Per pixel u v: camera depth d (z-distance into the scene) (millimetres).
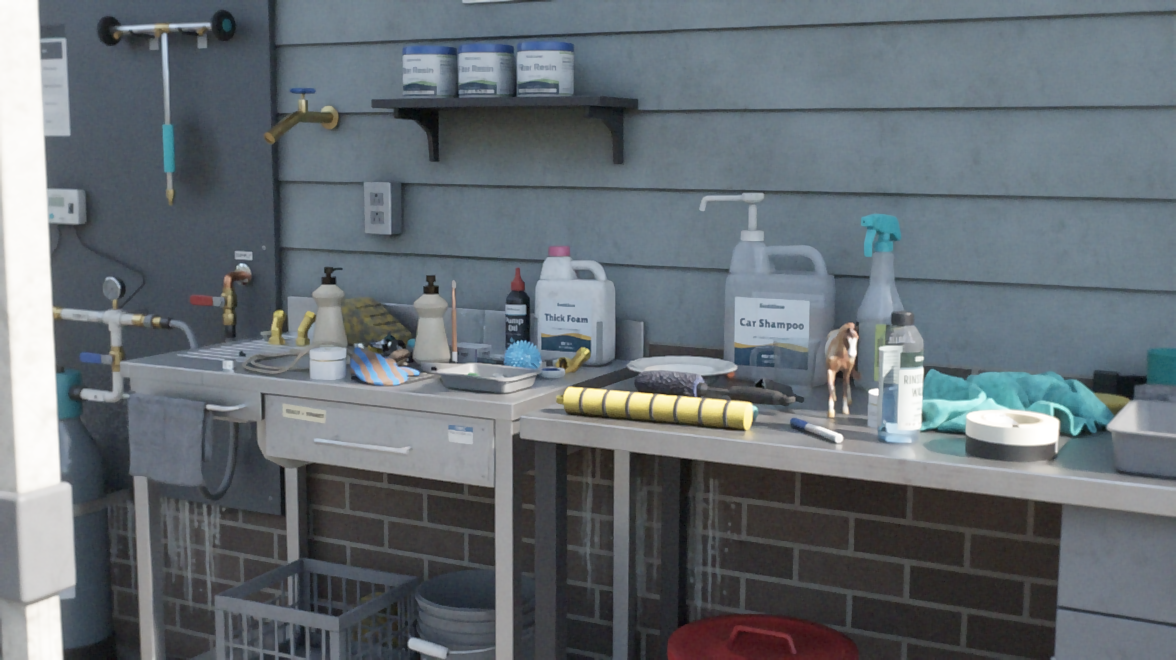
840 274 2509
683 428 2066
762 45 2537
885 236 2374
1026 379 2142
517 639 2346
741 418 2037
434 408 2333
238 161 3120
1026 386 2125
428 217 2926
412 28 2885
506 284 2855
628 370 2647
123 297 3339
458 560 2986
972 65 2361
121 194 3303
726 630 2387
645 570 2770
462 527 2971
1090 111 2286
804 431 2048
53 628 878
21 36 822
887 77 2431
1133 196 2260
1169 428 1971
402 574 2822
